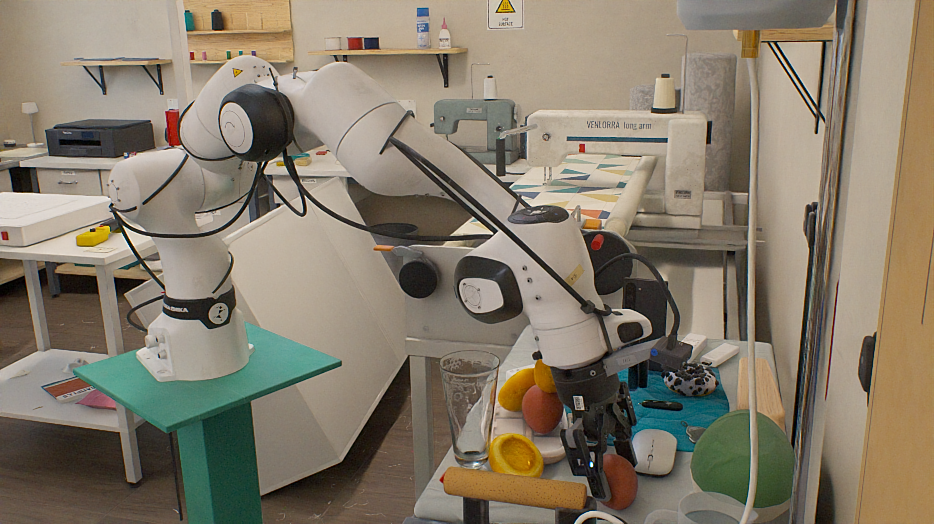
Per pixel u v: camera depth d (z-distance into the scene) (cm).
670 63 401.6
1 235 263.6
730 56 351.5
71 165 442.4
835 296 68.5
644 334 97.2
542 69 419.5
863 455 60.0
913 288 48.4
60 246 264.6
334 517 257.1
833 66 64.1
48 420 278.8
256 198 421.6
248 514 156.0
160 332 146.1
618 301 181.4
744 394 123.7
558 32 412.5
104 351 393.5
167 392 138.8
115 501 268.7
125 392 139.2
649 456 109.9
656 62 403.3
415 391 200.0
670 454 111.0
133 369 148.5
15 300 470.8
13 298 474.4
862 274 102.9
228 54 459.0
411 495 268.0
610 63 409.5
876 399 56.7
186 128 127.0
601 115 257.6
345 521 254.9
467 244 216.5
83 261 253.2
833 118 64.8
